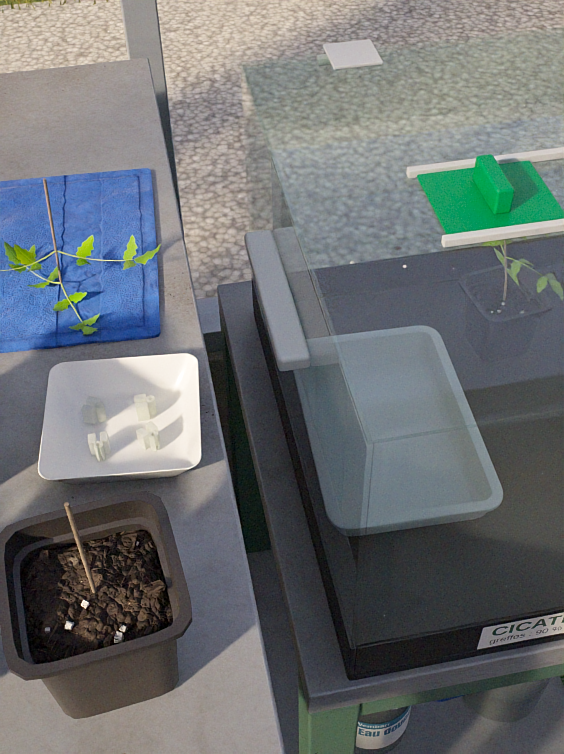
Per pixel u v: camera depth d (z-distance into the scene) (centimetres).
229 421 111.0
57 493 46.1
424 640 63.6
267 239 68.4
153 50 84.8
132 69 75.8
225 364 101.9
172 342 53.4
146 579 36.3
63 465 46.7
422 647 64.3
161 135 68.8
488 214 58.2
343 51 73.5
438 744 108.7
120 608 35.7
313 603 70.5
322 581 71.5
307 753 73.5
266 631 119.1
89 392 50.2
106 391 50.3
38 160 66.7
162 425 49.0
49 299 55.8
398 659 64.9
